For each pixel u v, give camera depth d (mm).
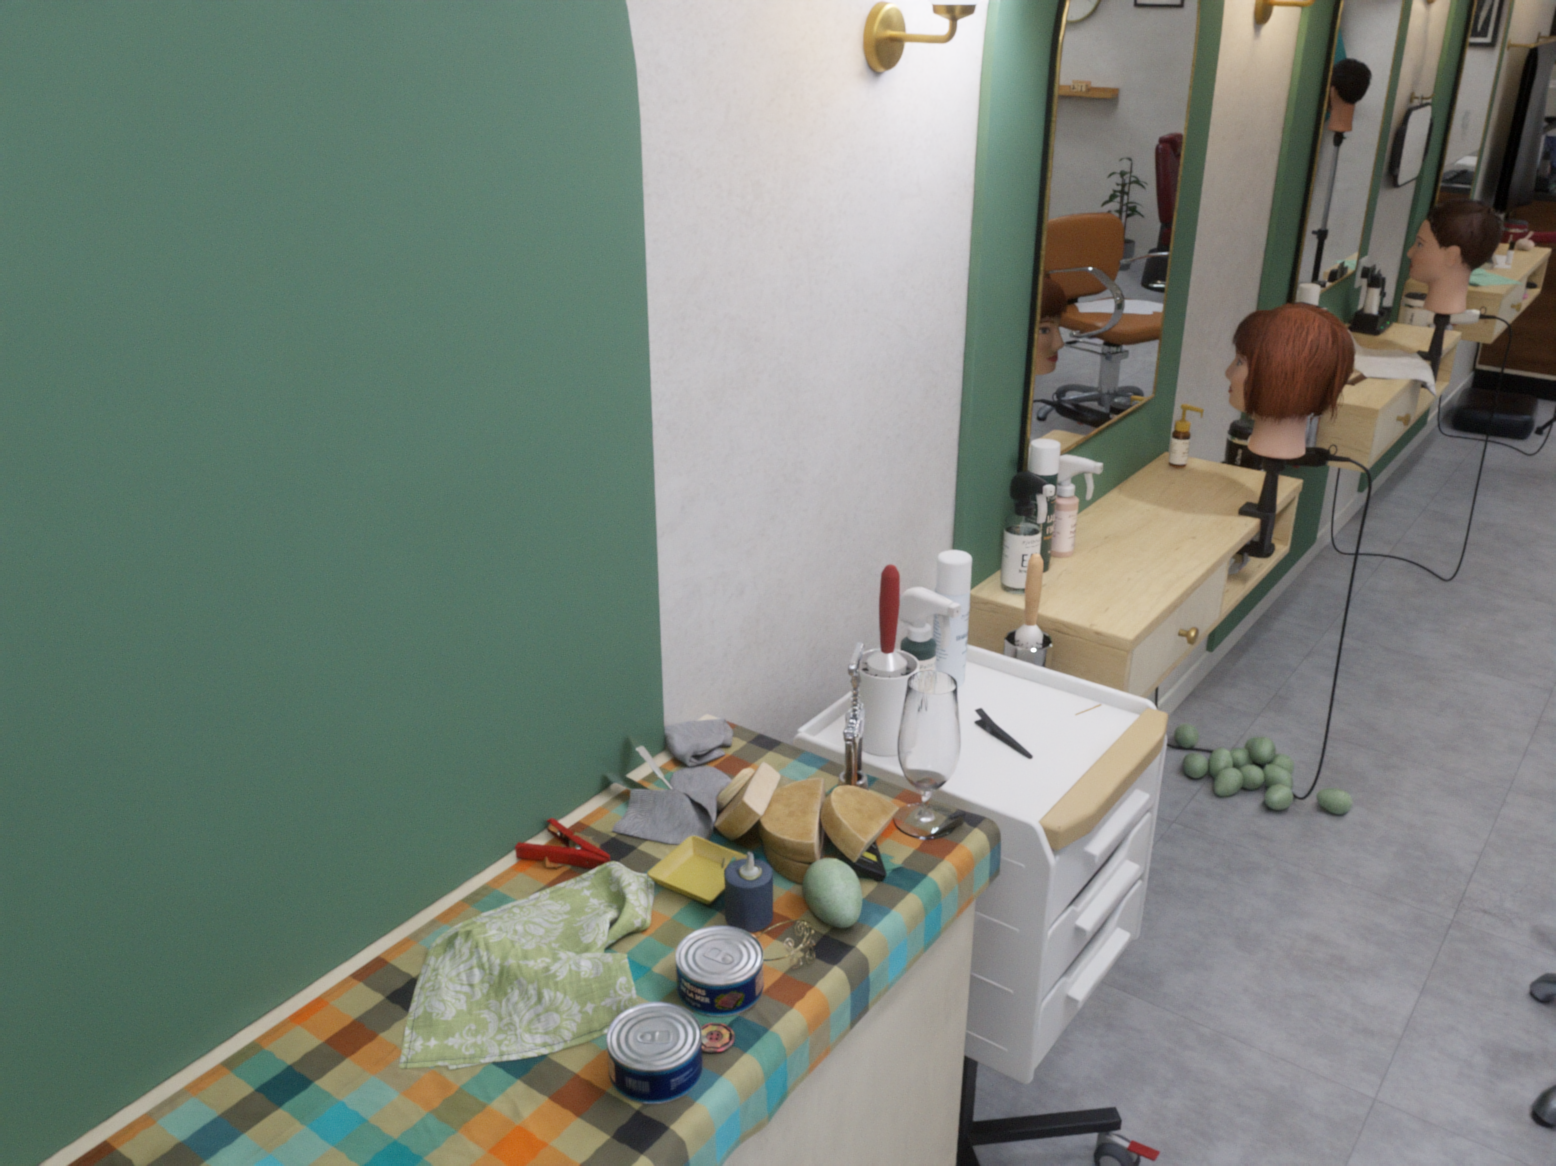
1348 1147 2307
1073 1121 2208
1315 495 4289
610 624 1590
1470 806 3224
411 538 1310
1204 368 3166
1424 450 5508
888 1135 1607
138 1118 1195
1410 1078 2448
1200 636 2540
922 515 2202
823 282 1807
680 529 1687
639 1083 1201
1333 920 2845
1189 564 2470
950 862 1530
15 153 936
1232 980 2680
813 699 2062
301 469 1189
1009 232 2160
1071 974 1860
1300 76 3143
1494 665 3857
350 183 1158
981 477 2298
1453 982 2675
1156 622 2288
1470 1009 2607
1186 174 2716
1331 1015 2592
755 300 1696
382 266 1205
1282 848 3072
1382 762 3397
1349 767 3376
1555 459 5412
